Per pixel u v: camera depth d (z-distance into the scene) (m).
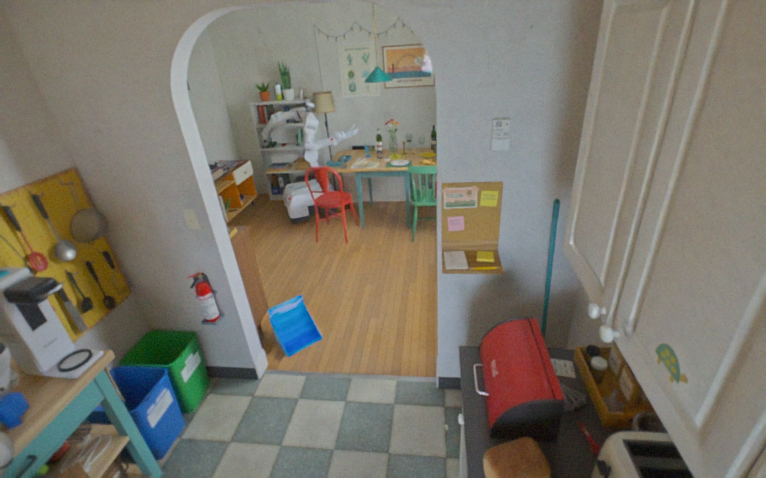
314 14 4.525
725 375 0.525
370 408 2.268
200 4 1.517
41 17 1.609
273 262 3.869
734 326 0.503
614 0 0.837
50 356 1.444
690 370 0.592
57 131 1.836
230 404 2.356
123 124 1.793
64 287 1.845
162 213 2.001
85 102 1.763
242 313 2.314
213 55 4.869
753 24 0.471
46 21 1.615
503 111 1.576
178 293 2.251
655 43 0.682
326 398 2.352
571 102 1.531
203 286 2.114
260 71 4.897
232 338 2.375
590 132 0.977
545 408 1.032
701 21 0.563
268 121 4.996
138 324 2.328
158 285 2.239
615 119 0.835
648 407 1.166
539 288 1.954
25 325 1.358
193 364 2.304
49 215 1.775
